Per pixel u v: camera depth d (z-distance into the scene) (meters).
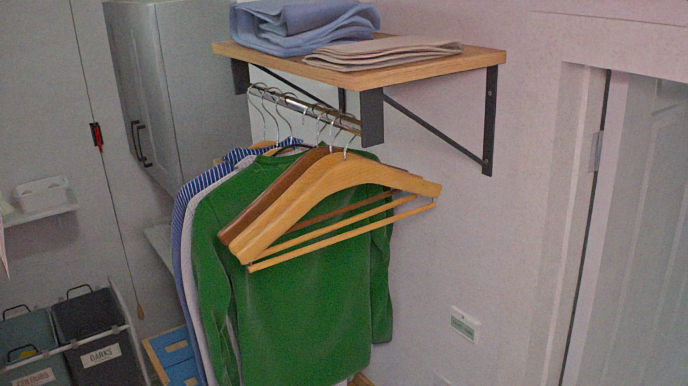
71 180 2.416
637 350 1.312
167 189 2.036
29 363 2.123
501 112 0.963
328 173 0.914
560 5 0.801
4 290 2.386
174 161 1.837
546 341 1.077
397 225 1.341
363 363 1.401
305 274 1.222
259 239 0.880
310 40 0.941
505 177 0.998
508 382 1.116
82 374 2.279
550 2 0.814
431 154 1.159
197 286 1.102
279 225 0.892
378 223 1.015
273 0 1.120
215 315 1.117
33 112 2.232
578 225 0.974
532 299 0.998
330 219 1.201
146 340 2.021
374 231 1.272
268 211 0.917
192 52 1.749
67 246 2.498
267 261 0.908
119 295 2.403
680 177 1.124
